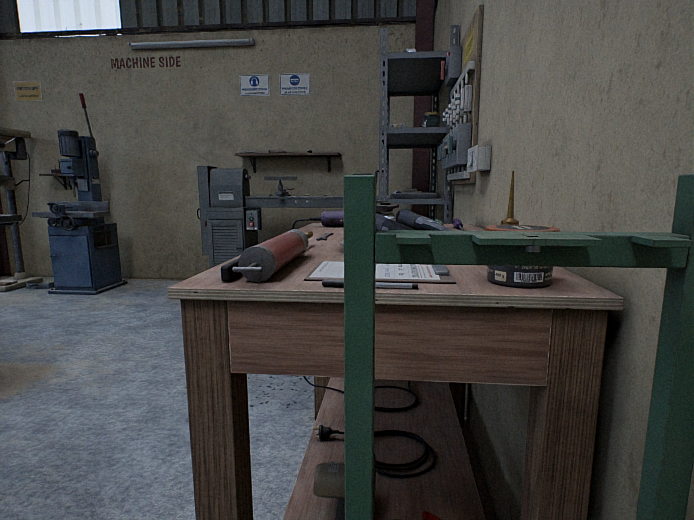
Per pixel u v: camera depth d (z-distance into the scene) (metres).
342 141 4.260
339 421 1.447
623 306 0.612
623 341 0.610
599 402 0.678
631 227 0.594
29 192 4.683
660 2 0.537
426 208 4.081
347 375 0.441
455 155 1.799
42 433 1.774
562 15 0.855
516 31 1.183
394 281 0.685
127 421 1.864
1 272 4.828
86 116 4.038
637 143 0.583
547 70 0.935
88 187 4.188
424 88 3.128
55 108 4.496
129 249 4.678
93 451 1.653
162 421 1.863
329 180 4.337
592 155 0.715
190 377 0.690
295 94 4.228
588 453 0.645
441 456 1.259
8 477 1.506
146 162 4.495
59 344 2.774
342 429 1.400
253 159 4.374
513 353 0.631
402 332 0.642
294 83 4.212
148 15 4.341
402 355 0.649
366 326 0.431
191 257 4.622
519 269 0.641
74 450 1.660
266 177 3.864
